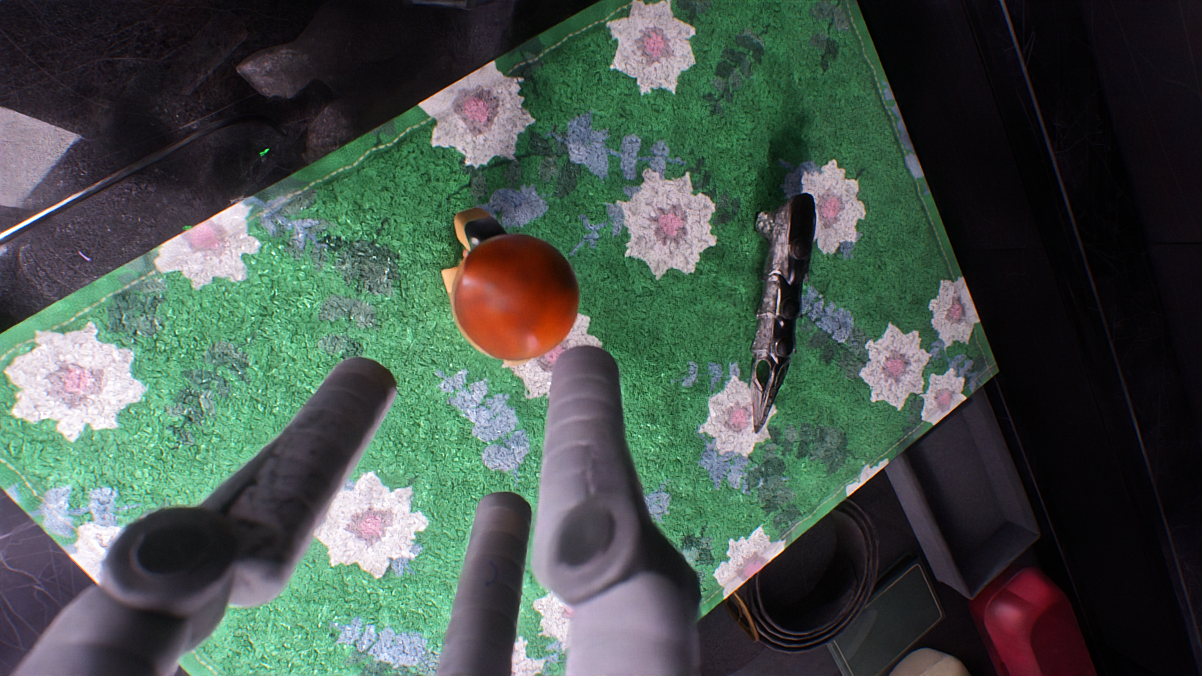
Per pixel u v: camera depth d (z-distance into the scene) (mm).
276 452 84
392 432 199
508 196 201
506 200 201
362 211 188
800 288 222
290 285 184
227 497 75
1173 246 298
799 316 227
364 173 187
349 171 185
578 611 56
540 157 203
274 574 71
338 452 89
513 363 155
